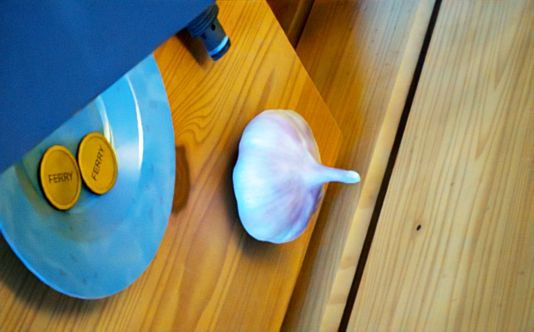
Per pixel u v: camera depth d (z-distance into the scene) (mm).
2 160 60
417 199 618
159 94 527
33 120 59
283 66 635
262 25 626
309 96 650
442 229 586
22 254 447
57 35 55
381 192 662
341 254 631
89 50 58
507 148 592
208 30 564
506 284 528
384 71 727
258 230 564
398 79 711
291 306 633
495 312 522
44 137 61
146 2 58
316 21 841
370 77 734
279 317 593
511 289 524
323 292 620
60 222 475
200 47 581
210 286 555
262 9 629
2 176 448
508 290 525
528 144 582
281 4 906
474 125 625
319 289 625
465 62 671
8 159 60
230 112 591
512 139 594
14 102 57
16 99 57
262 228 563
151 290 523
